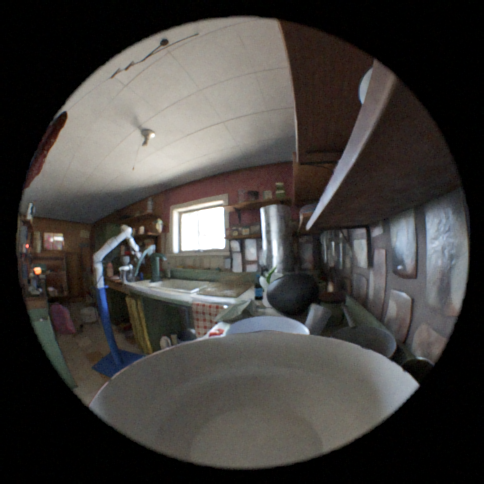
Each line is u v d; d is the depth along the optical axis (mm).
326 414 108
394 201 163
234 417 140
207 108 732
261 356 234
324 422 96
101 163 974
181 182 1803
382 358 104
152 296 1207
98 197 1667
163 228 1934
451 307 63
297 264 1251
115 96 399
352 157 91
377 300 336
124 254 2033
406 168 75
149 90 471
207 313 926
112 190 1597
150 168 1343
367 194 154
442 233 103
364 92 82
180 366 185
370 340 268
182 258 1802
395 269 256
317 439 69
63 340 783
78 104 270
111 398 64
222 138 1069
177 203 1875
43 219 1478
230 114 809
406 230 214
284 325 472
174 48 250
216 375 209
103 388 65
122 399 77
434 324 94
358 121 62
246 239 1545
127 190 1721
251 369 225
